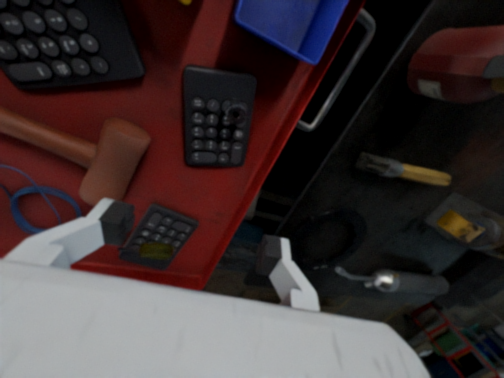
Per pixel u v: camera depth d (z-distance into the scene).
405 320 3.487
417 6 0.720
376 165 0.390
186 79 0.278
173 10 0.253
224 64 0.292
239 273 2.113
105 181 0.291
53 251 0.090
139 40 0.261
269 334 0.083
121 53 0.252
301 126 0.332
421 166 0.460
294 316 0.091
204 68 0.278
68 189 0.339
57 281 0.076
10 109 0.273
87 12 0.231
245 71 0.302
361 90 0.832
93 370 0.063
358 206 0.486
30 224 0.358
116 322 0.072
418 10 0.713
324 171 0.413
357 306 3.070
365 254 0.596
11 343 0.063
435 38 0.313
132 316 0.074
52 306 0.071
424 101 0.377
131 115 0.302
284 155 1.120
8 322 0.066
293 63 0.309
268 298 2.425
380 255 0.615
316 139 0.938
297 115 0.319
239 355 0.075
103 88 0.279
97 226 0.108
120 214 0.114
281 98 0.332
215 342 0.076
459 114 0.408
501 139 0.465
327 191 0.442
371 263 0.628
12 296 0.070
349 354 0.086
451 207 0.524
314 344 0.085
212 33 0.272
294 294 0.107
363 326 0.097
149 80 0.284
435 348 3.849
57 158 0.312
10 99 0.268
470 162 0.484
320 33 0.261
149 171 0.351
